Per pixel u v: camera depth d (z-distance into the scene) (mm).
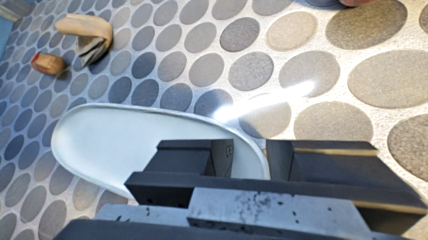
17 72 441
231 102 184
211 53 216
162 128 202
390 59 139
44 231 239
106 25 313
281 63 174
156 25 281
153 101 233
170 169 56
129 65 279
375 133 129
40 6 513
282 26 186
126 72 277
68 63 361
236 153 156
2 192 305
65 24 286
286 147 66
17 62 459
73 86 327
